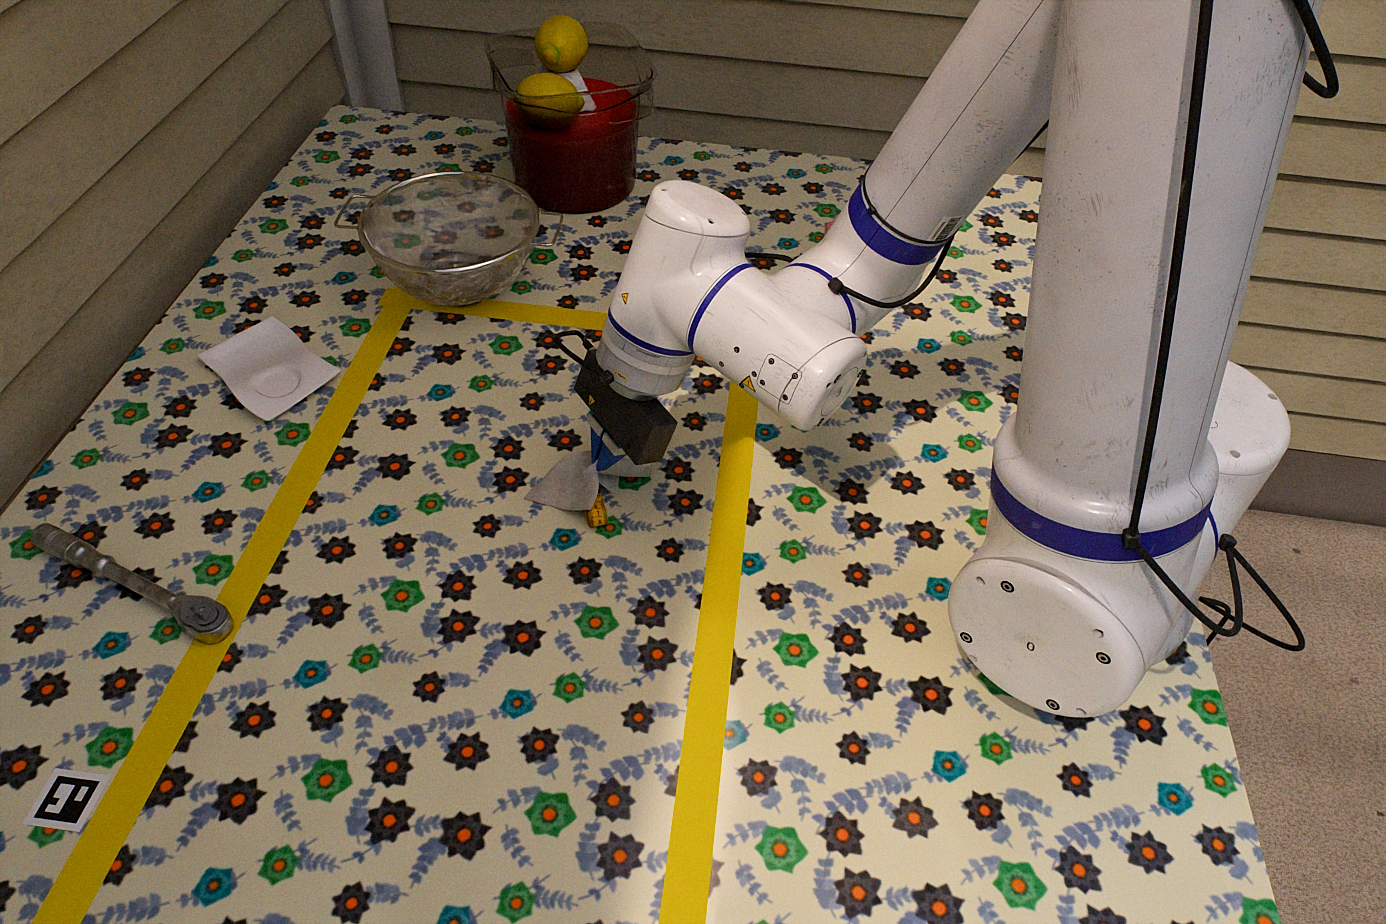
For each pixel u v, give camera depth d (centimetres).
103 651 97.2
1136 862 86.4
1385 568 226.3
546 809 87.8
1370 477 224.7
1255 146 53.4
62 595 101.5
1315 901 173.9
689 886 83.6
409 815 87.0
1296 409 213.8
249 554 105.9
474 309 135.9
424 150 164.3
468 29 180.3
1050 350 65.5
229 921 80.4
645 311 93.4
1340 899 174.3
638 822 87.3
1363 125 169.8
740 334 88.2
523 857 84.8
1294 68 51.6
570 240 148.0
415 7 179.1
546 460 116.9
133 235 130.8
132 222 130.5
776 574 106.6
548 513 111.3
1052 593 73.4
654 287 91.9
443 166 161.1
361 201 153.2
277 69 160.8
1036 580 74.0
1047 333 65.2
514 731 92.9
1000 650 80.8
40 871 82.6
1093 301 60.8
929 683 98.0
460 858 84.6
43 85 112.1
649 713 94.6
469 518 110.4
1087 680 76.0
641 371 97.2
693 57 178.8
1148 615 74.1
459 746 91.6
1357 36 159.2
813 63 175.3
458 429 119.9
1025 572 74.5
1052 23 69.2
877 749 92.9
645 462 102.7
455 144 166.0
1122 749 93.8
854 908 82.9
